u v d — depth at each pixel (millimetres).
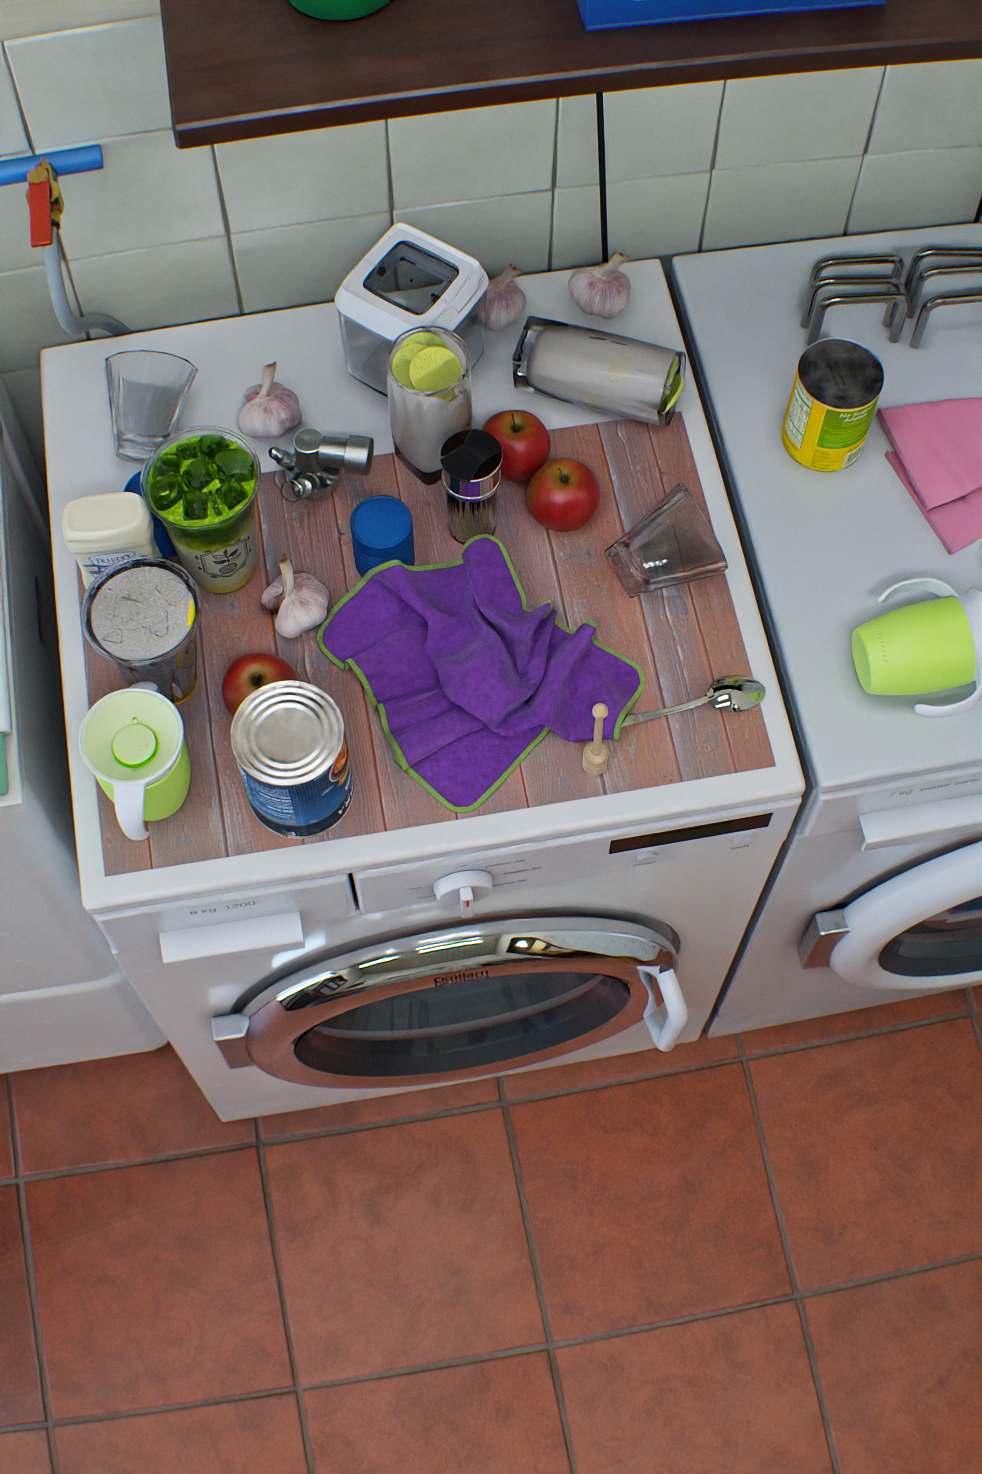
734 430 1642
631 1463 2049
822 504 1611
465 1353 2101
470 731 1497
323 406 1643
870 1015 2288
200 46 1203
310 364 1663
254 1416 2062
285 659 1534
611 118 1593
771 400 1657
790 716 1561
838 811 1556
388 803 1481
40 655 1676
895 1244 2165
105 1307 2111
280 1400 2071
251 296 1727
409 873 1495
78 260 1629
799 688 1534
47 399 1642
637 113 1593
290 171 1578
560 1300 2130
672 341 1682
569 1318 2121
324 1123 2216
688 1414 2075
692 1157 2208
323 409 1642
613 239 1753
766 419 1648
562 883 1601
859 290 1714
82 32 1377
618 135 1615
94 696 1516
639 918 1765
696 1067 2260
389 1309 2121
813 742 1513
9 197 1531
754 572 1607
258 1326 2108
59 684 1765
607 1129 2221
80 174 1525
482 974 1643
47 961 1827
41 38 1374
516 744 1503
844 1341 2114
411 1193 2182
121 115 1471
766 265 1724
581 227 1727
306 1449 2051
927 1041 2275
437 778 1489
